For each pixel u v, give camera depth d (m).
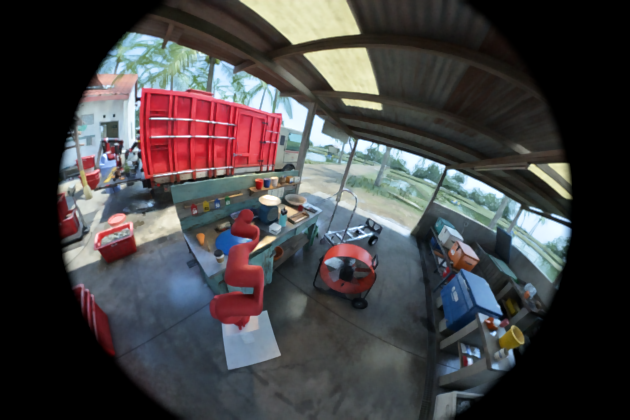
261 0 0.368
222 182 1.159
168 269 1.260
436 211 3.251
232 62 1.173
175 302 0.985
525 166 0.584
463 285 1.237
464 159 2.053
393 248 2.918
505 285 1.376
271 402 0.526
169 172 2.015
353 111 2.211
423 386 0.616
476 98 0.625
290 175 1.978
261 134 3.649
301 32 0.676
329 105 2.214
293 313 1.335
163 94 1.357
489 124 0.786
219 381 0.557
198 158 2.525
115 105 2.064
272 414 0.436
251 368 0.745
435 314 1.455
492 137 0.809
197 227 1.087
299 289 1.636
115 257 0.907
